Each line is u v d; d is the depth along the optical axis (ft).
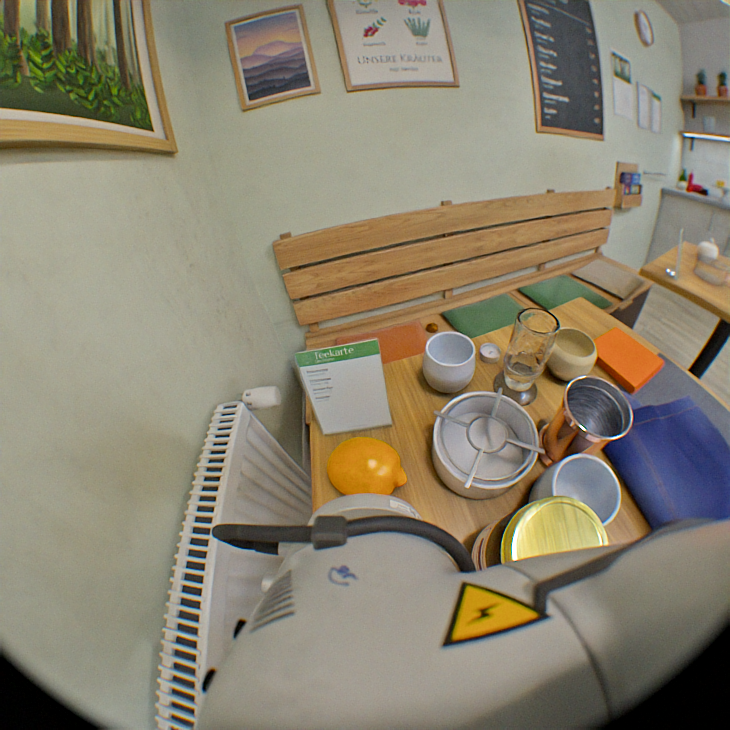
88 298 0.659
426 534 0.189
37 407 0.337
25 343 0.353
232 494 0.839
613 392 0.528
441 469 0.694
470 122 2.345
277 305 3.111
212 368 1.525
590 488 0.432
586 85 2.054
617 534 0.289
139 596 0.279
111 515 0.412
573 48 1.764
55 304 0.497
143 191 1.081
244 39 1.596
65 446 0.383
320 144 2.301
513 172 2.700
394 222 2.676
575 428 0.504
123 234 0.910
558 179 2.812
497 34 1.774
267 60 1.763
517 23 1.670
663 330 2.771
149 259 1.102
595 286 2.805
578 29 1.579
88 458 0.448
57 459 0.334
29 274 0.399
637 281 2.423
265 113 2.050
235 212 2.484
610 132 2.457
